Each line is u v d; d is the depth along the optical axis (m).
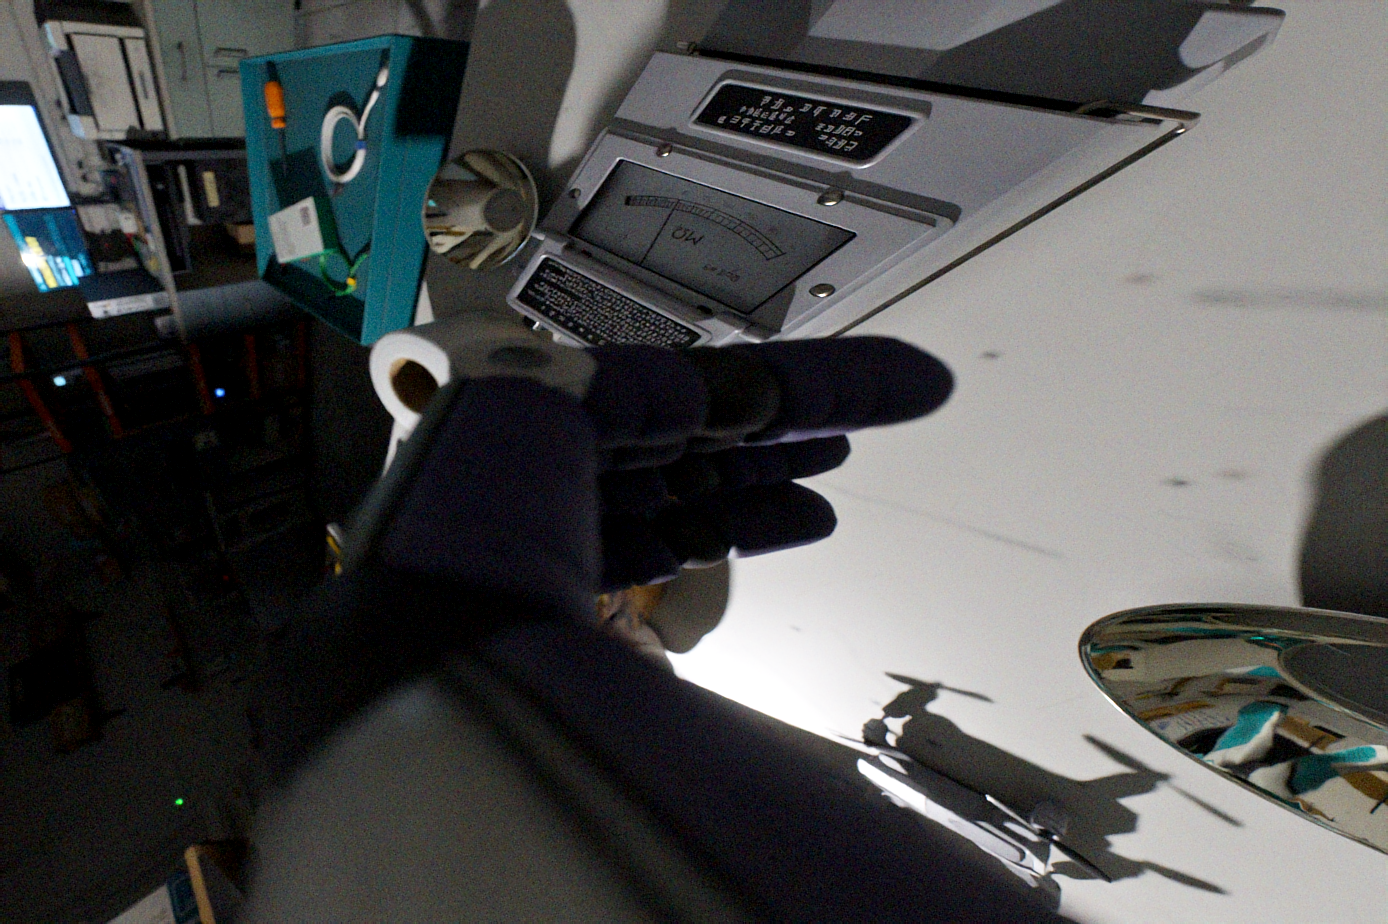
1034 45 0.114
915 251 0.135
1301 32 0.143
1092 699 0.229
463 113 0.406
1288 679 0.180
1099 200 0.180
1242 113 0.153
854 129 0.136
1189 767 0.212
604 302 0.212
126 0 1.553
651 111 0.177
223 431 3.784
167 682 3.360
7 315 2.389
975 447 0.230
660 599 0.409
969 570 0.248
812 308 0.158
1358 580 0.166
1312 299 0.155
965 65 0.121
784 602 0.334
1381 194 0.142
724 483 0.069
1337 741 0.172
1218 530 0.184
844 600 0.302
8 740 3.095
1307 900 0.199
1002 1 0.112
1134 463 0.195
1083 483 0.207
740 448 0.067
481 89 0.383
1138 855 0.235
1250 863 0.208
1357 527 0.163
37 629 3.549
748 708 0.391
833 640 0.317
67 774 2.945
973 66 0.120
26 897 2.485
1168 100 0.122
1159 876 0.232
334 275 0.740
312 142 0.650
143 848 2.659
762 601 0.347
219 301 2.253
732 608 0.369
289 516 4.124
